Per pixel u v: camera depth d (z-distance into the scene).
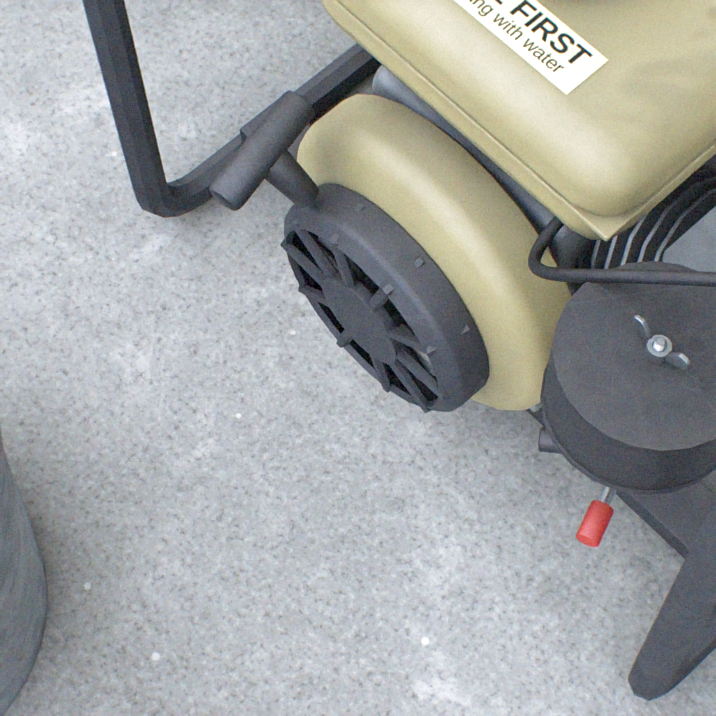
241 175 0.919
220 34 1.280
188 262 1.198
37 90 1.264
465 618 1.082
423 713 1.056
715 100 0.828
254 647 1.077
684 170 0.846
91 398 1.155
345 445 1.135
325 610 1.086
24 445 1.141
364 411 1.145
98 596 1.095
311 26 1.281
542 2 0.845
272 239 1.204
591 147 0.812
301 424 1.142
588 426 0.803
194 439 1.140
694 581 0.811
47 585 1.099
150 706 1.063
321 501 1.118
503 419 1.139
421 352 0.984
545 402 0.858
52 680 1.072
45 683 1.071
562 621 1.079
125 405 1.152
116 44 0.992
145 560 1.104
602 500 0.888
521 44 0.834
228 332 1.173
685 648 0.913
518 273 0.913
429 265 0.928
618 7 0.843
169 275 1.194
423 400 1.010
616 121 0.814
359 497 1.119
